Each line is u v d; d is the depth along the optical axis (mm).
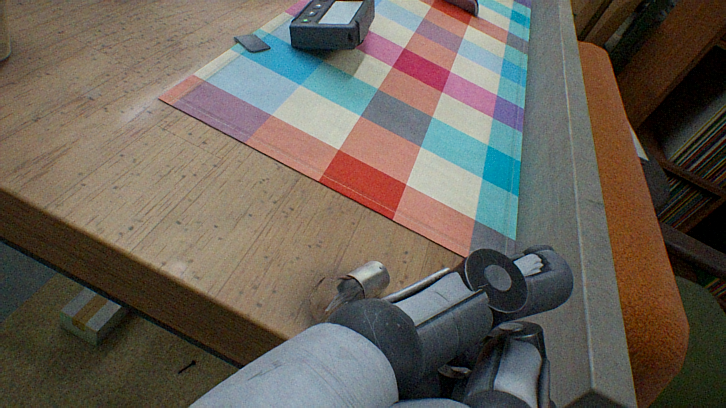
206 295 214
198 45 351
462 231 304
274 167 287
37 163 231
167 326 263
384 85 404
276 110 327
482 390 82
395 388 73
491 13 649
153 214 234
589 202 262
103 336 831
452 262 282
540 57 509
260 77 348
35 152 235
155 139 270
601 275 219
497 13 658
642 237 368
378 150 335
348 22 383
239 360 234
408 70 440
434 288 94
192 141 279
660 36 1580
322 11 403
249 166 280
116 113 273
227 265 228
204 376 852
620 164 447
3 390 735
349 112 356
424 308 89
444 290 93
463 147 377
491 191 347
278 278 232
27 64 277
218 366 873
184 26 363
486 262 98
